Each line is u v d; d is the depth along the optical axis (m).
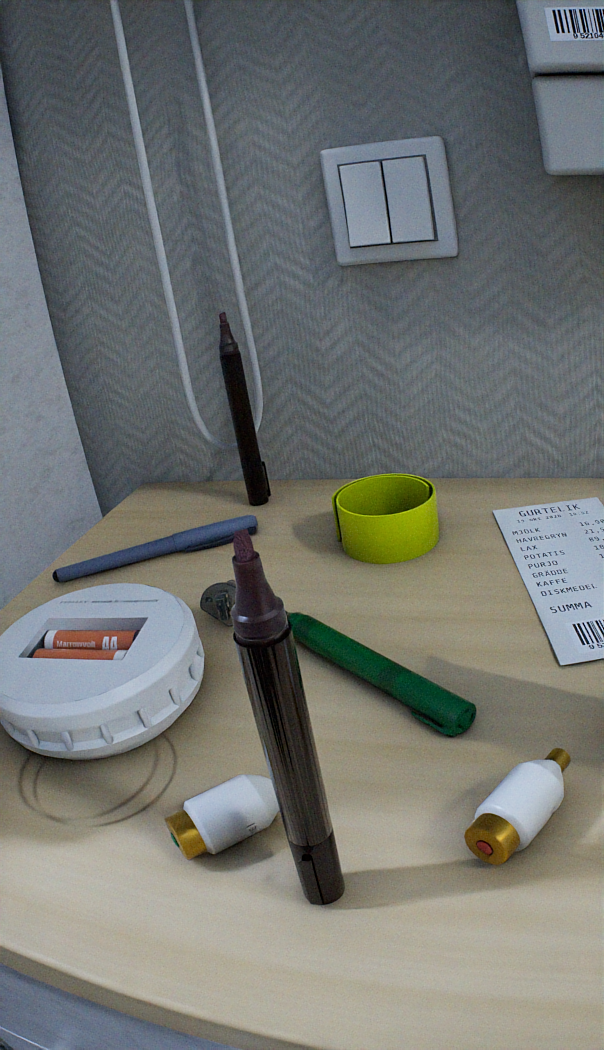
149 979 0.199
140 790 0.282
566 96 0.319
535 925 0.197
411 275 0.452
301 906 0.221
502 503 0.460
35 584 0.462
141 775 0.290
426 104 0.393
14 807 0.279
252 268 0.483
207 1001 0.190
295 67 0.403
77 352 0.560
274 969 0.199
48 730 0.284
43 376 0.539
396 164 0.407
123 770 0.294
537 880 0.213
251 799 0.245
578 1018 0.163
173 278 0.504
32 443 0.531
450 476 0.511
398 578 0.400
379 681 0.310
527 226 0.412
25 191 0.503
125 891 0.235
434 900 0.214
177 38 0.412
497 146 0.392
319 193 0.443
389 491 0.455
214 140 0.431
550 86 0.319
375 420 0.509
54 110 0.463
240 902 0.226
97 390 0.571
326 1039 0.173
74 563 0.481
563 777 0.251
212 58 0.414
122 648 0.324
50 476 0.552
